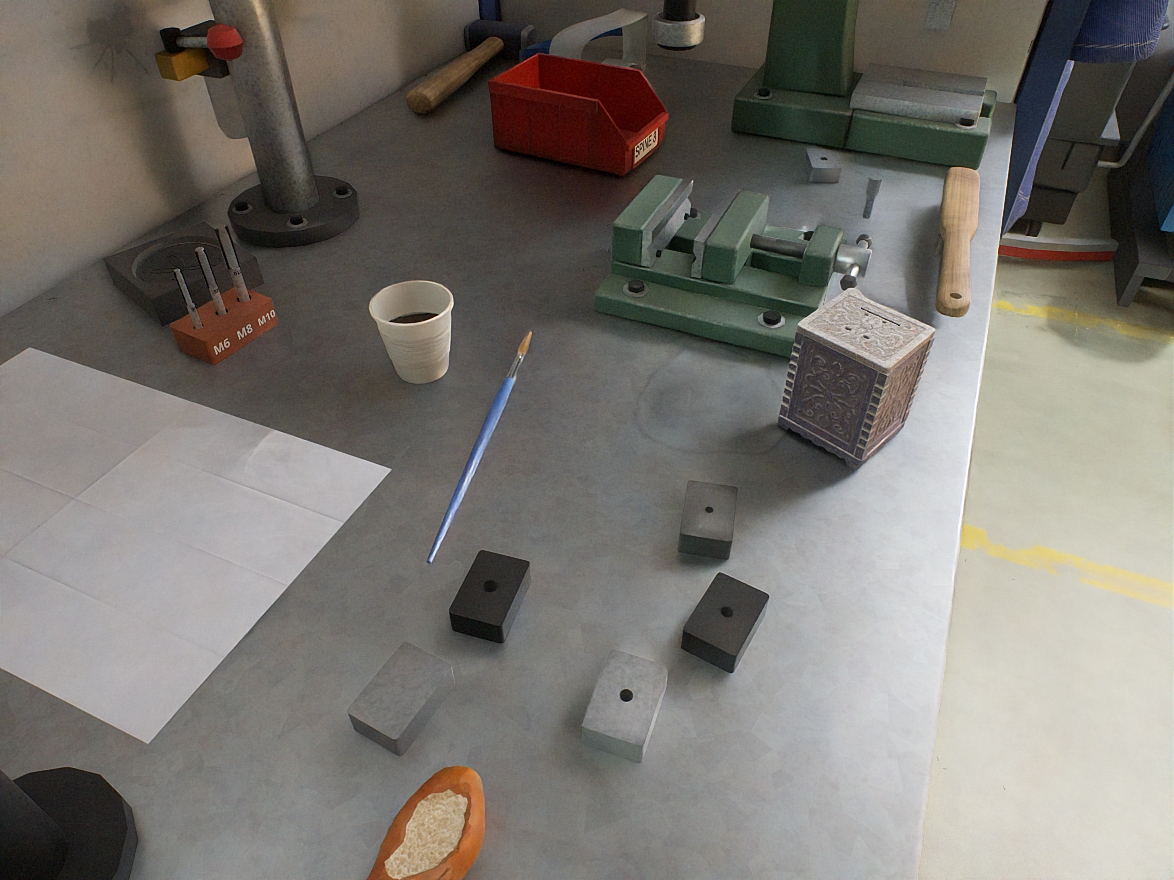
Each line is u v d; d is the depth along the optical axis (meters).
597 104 0.805
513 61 1.122
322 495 0.503
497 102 0.859
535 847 0.348
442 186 0.829
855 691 0.403
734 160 0.875
